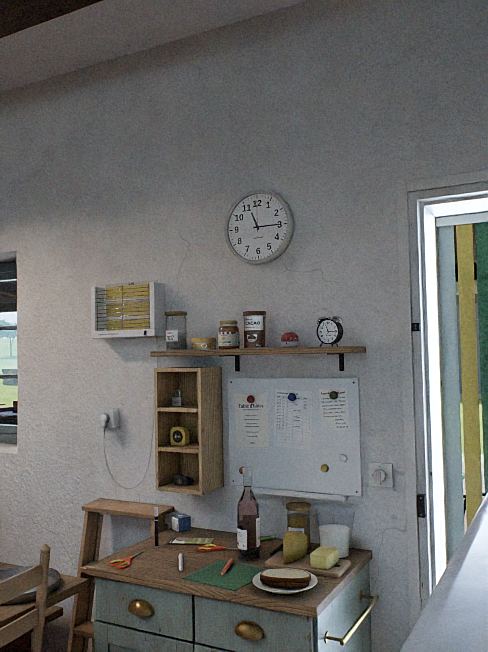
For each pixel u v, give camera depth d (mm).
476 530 337
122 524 2643
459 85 2059
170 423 2450
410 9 2142
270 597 1742
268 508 2331
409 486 2077
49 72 2861
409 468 2078
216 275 2466
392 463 2122
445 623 222
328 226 2255
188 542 2247
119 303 2664
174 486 2366
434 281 2328
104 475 2695
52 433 2843
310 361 2271
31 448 2898
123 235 2688
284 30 2361
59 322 2844
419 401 2081
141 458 2609
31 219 2941
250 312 2241
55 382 2841
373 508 2149
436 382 2287
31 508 2888
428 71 2104
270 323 2352
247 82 2430
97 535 2616
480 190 2012
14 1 1941
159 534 2376
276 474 2303
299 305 2297
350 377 2203
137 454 2620
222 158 2469
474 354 2317
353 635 1961
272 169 2366
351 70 2231
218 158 2478
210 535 2350
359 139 2211
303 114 2315
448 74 2075
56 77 2896
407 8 2147
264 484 2325
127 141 2690
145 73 2656
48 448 2851
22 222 2968
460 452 2330
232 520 2400
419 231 2121
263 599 1738
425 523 2061
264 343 2252
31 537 2882
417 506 2049
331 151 2259
